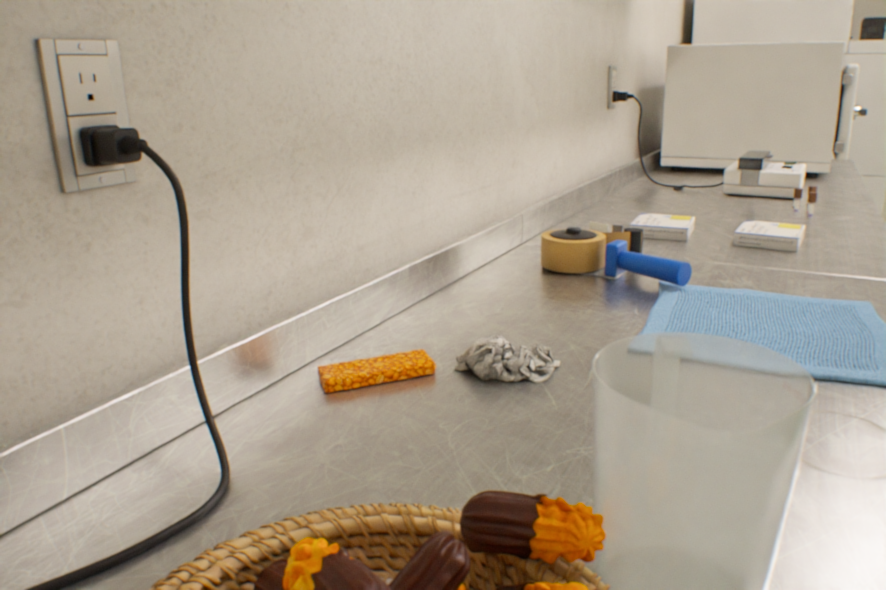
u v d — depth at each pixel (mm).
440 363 726
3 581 404
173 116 610
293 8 730
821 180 1974
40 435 468
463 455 543
